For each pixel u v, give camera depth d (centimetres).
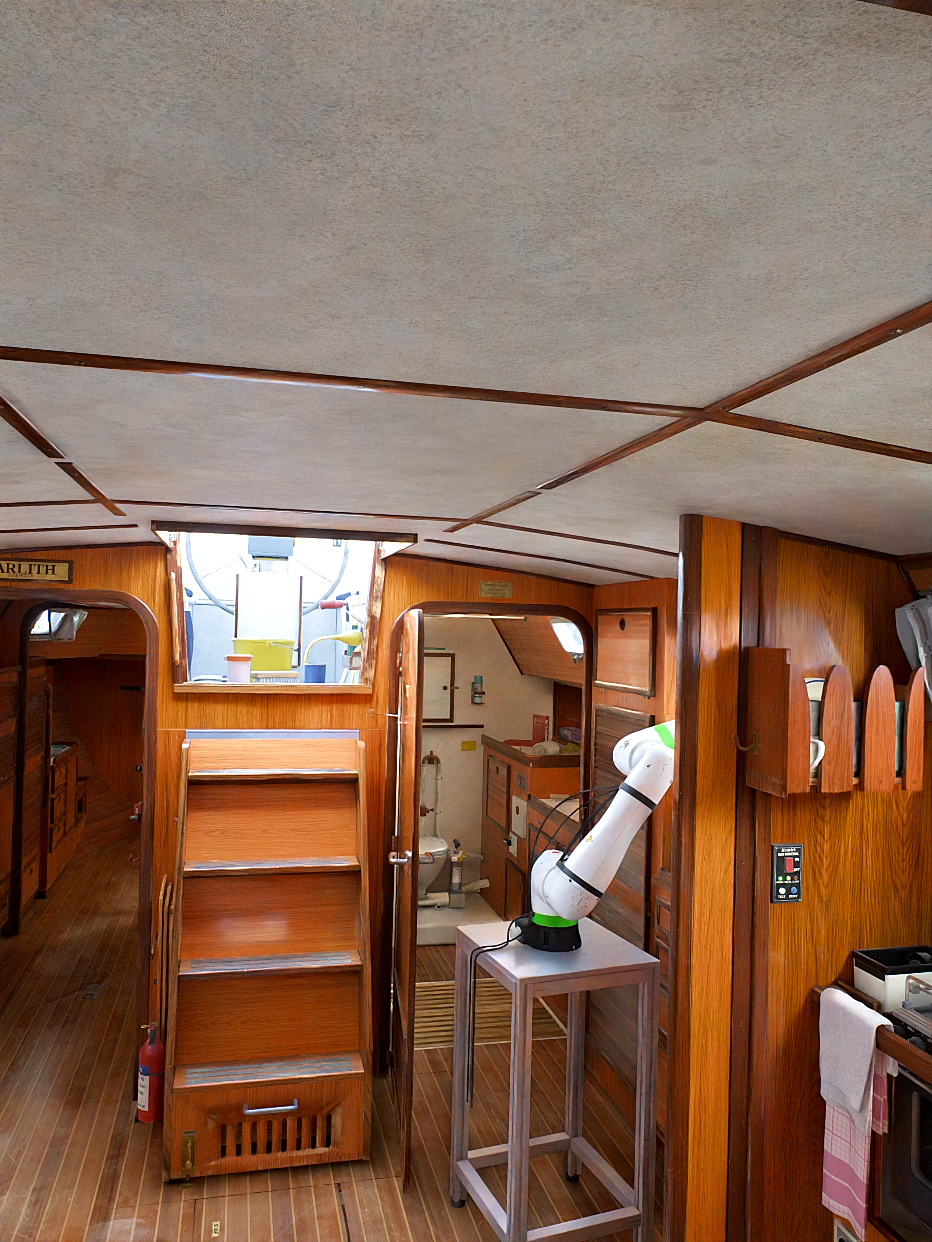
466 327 88.7
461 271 74.9
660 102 50.5
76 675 760.3
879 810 204.3
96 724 763.7
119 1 43.4
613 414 122.1
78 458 165.4
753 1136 194.8
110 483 194.3
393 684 349.0
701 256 70.7
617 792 251.7
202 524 264.6
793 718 181.5
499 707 561.4
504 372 103.7
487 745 544.5
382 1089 339.7
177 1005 293.5
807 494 161.1
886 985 191.1
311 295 81.2
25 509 227.1
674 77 48.2
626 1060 322.6
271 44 46.3
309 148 56.3
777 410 115.2
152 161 58.3
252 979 306.4
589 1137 310.9
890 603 205.1
